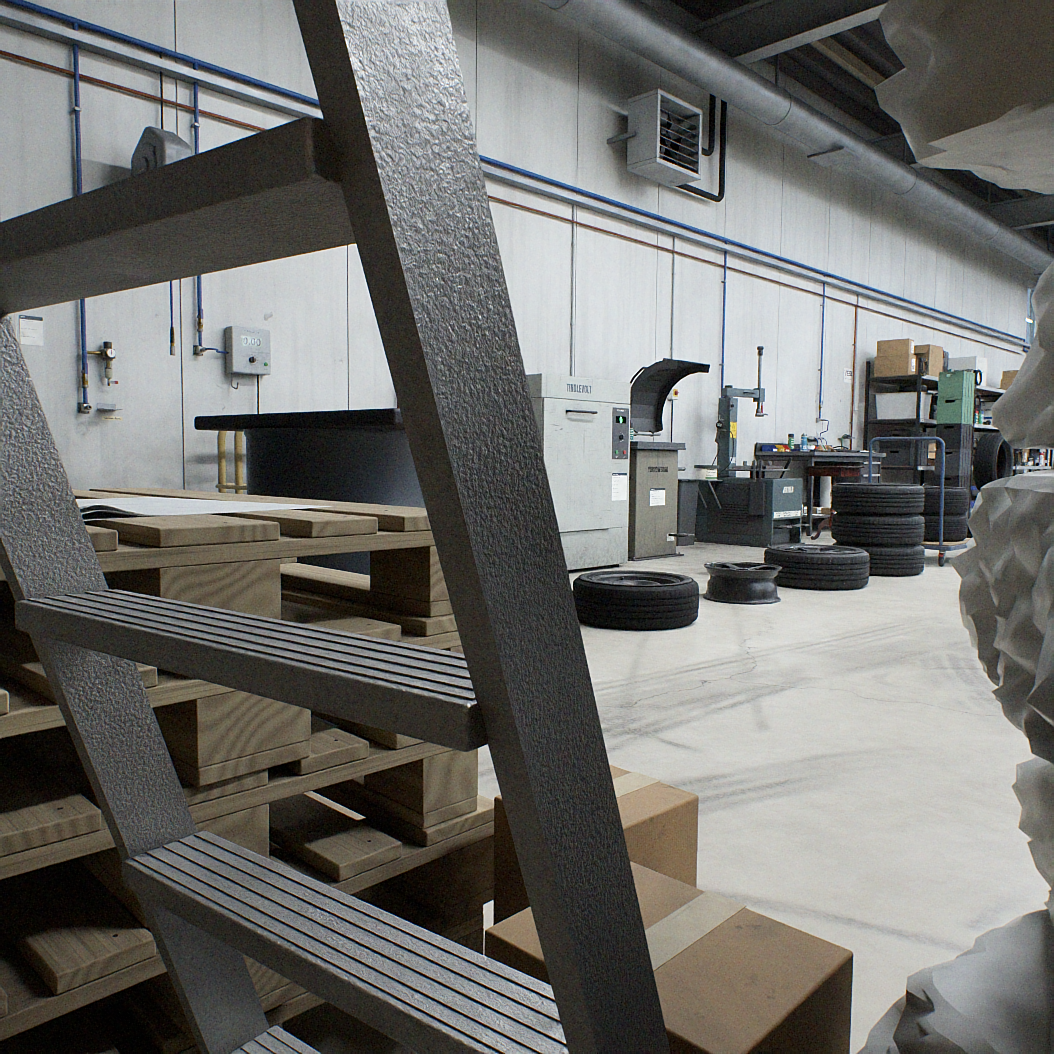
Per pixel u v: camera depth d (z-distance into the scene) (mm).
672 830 1194
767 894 1622
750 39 7965
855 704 2896
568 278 7468
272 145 322
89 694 701
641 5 6638
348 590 1363
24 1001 856
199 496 1684
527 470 387
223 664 494
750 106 7954
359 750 1126
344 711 435
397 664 462
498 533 371
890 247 11965
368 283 335
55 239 423
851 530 6212
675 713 2773
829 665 3445
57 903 1001
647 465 6995
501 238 6898
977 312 14488
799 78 9671
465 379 352
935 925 1519
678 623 4138
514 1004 546
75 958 892
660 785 1267
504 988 563
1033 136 671
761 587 4911
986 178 787
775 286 9883
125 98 4853
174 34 5033
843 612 4657
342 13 297
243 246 417
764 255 9678
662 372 7733
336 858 1119
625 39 6702
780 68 9429
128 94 4863
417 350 334
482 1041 510
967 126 669
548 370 7361
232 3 5251
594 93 7563
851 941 1466
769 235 9728
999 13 630
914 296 12633
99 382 4844
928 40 690
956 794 2119
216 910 656
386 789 1266
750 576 4888
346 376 5967
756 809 2016
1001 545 833
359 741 1135
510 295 7002
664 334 8472
